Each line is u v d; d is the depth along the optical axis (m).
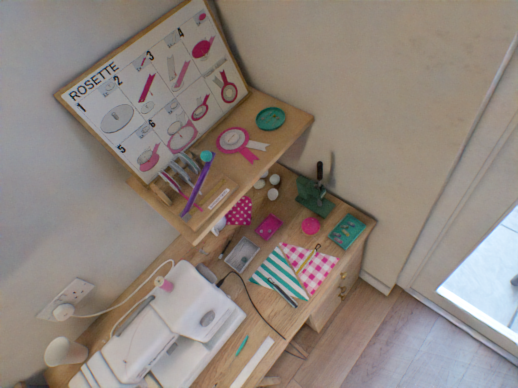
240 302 1.037
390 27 0.565
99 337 1.067
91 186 0.851
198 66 0.861
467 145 0.723
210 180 0.837
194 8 0.802
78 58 0.681
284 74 0.880
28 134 0.679
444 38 0.516
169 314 0.766
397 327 1.552
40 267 0.853
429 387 1.401
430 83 0.592
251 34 0.851
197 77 0.870
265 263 1.093
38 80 0.646
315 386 1.487
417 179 0.818
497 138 0.660
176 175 0.803
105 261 1.016
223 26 0.912
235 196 0.810
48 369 1.043
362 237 1.075
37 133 0.691
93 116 0.729
